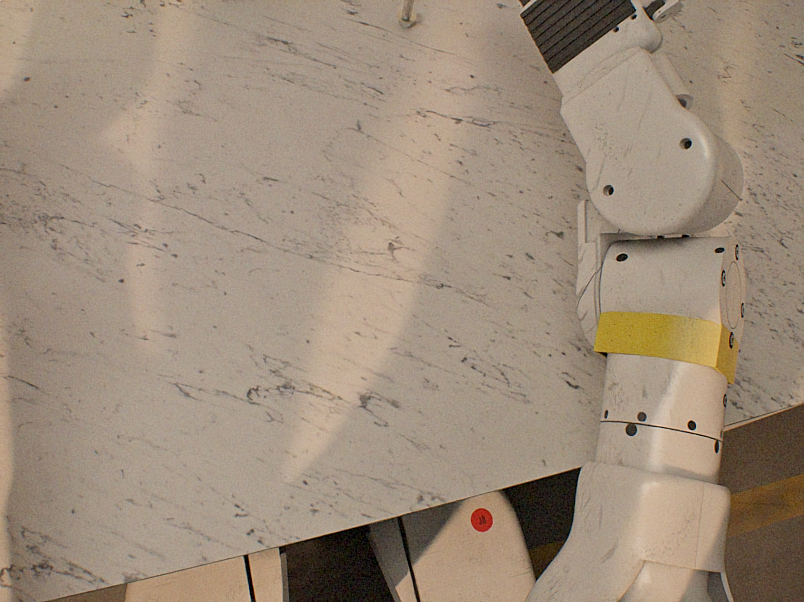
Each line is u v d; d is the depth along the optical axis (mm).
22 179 547
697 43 712
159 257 532
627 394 396
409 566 840
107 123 579
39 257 520
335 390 505
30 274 513
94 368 489
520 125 632
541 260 573
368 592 607
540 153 621
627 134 396
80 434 468
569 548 391
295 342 517
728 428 1081
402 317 536
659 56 422
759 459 1304
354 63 640
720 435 387
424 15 678
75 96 587
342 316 530
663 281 403
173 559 442
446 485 485
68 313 504
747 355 559
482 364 527
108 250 530
